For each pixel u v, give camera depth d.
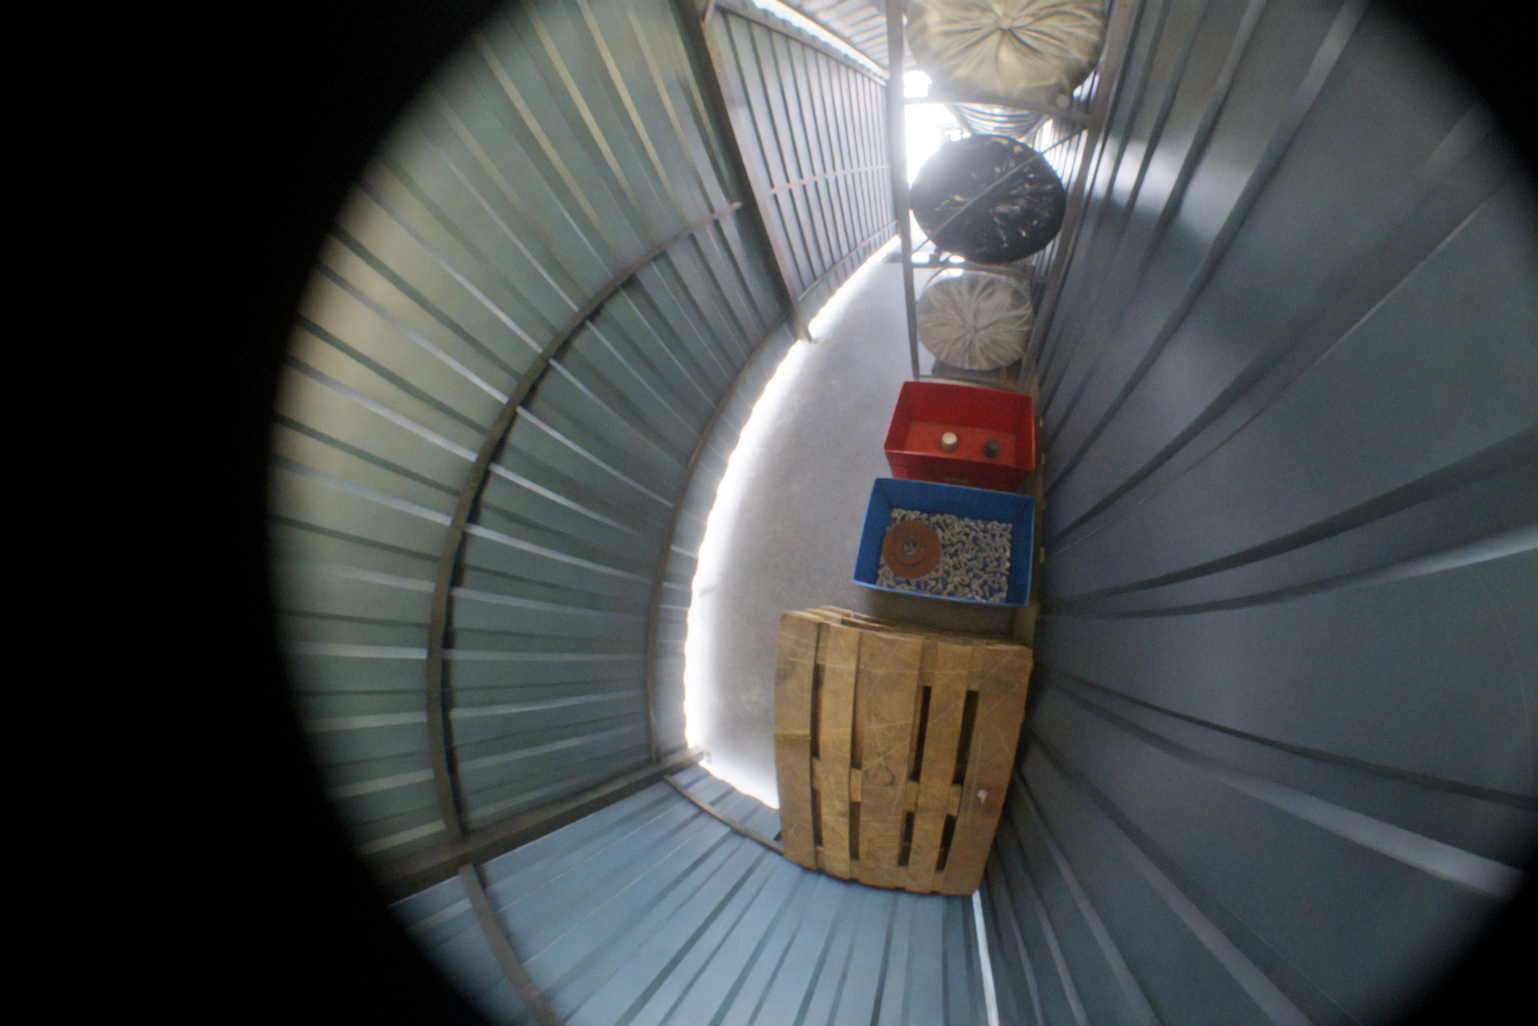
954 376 1.467
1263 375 0.147
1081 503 0.694
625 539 0.644
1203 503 0.265
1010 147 0.319
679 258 0.461
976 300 1.023
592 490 0.455
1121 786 0.239
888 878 0.415
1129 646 0.379
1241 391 0.187
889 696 0.711
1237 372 0.180
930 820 0.549
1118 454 0.515
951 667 0.746
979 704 0.708
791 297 1.336
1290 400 0.112
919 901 0.356
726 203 0.476
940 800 0.583
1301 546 0.114
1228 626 0.187
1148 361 0.390
